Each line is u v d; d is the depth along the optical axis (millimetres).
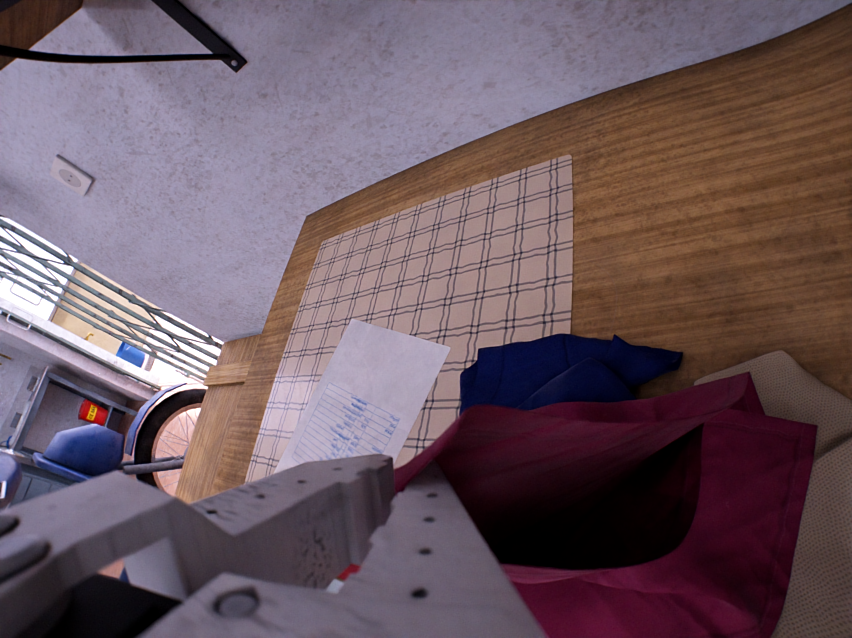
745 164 272
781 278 227
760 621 148
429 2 355
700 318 253
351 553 82
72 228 856
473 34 379
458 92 445
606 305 301
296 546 68
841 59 253
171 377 3016
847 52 253
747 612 149
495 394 316
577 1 325
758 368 209
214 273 935
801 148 247
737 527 179
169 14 377
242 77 460
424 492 76
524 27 361
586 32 350
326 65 436
